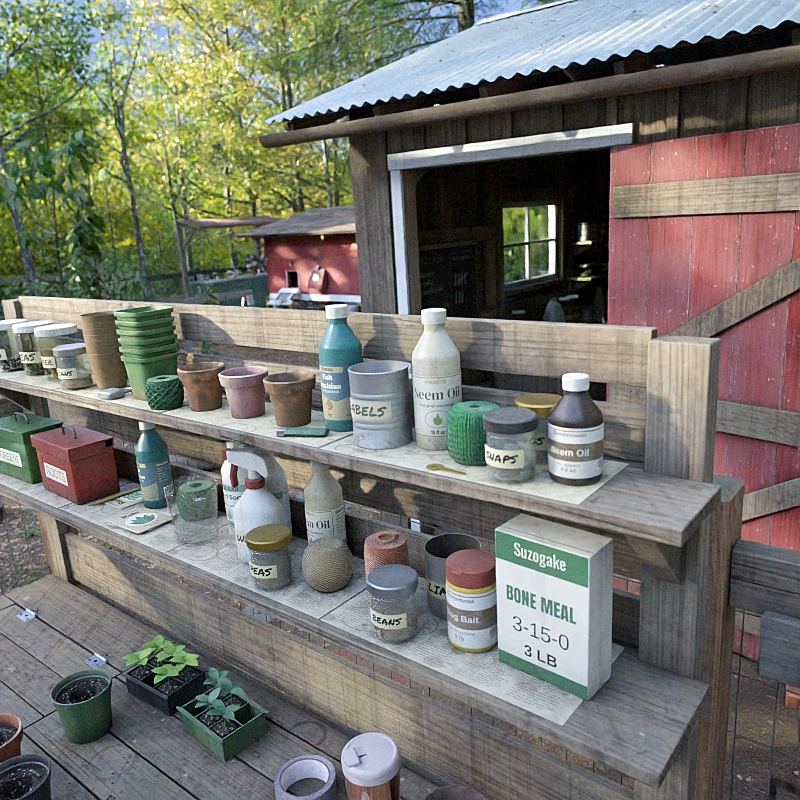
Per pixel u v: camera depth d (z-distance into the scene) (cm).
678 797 93.7
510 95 268.4
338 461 99.1
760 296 250.3
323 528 119.9
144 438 149.3
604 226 574.9
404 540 106.4
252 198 1677.4
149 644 154.6
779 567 91.0
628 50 249.3
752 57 216.9
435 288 430.3
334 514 119.9
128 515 147.4
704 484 80.9
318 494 118.7
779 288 244.8
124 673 159.5
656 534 71.9
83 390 148.9
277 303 999.0
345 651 307.7
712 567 93.8
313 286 974.9
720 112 262.5
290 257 1006.7
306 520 121.7
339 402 107.5
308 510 120.2
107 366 145.0
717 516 91.8
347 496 139.3
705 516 76.3
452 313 447.4
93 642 172.2
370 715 133.0
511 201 490.0
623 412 88.6
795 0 241.3
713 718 99.2
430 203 432.5
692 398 80.4
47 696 153.3
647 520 72.8
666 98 272.9
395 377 97.9
